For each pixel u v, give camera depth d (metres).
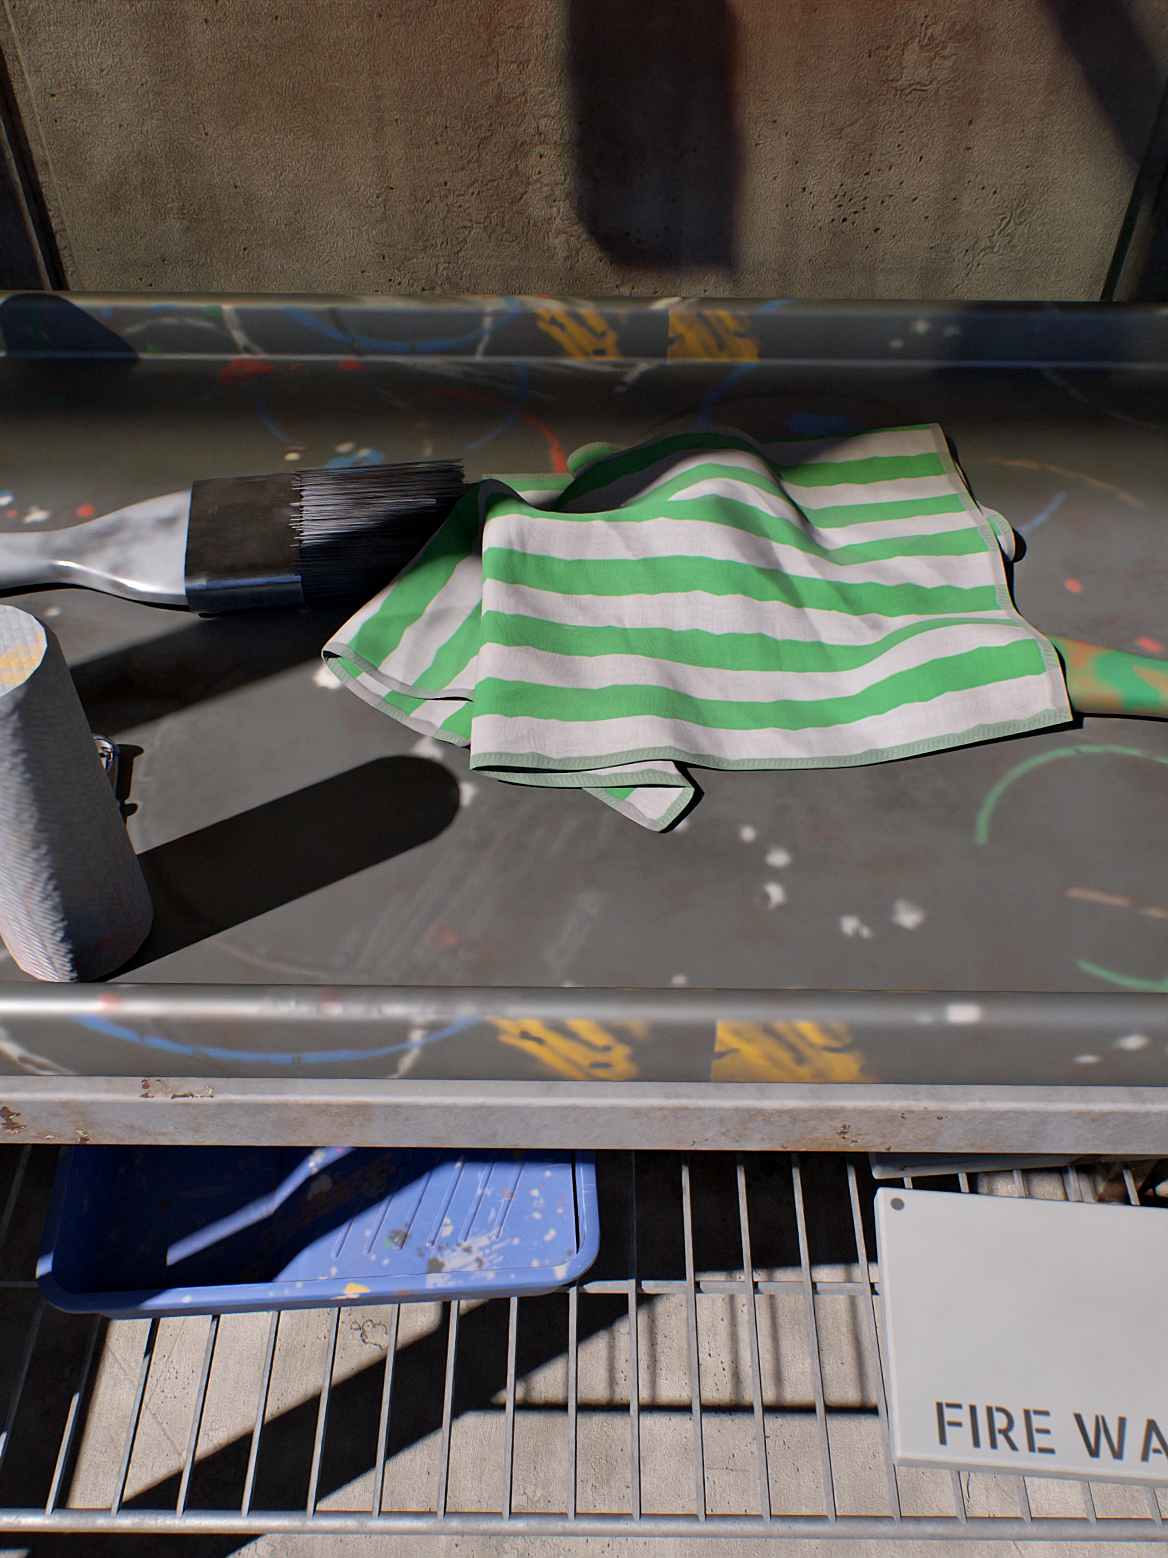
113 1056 0.345
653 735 0.416
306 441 0.531
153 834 0.400
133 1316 0.696
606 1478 0.965
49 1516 0.644
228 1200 0.744
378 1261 0.696
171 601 0.457
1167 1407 0.664
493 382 0.559
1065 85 0.538
